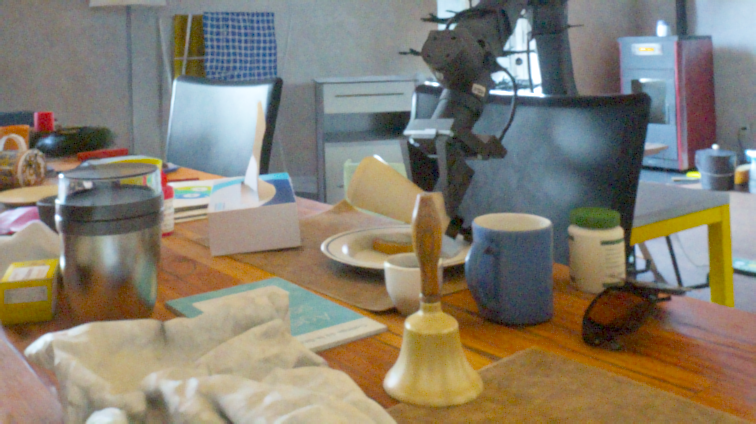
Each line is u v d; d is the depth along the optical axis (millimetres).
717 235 1304
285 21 4455
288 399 475
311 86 4547
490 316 780
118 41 3851
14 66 3549
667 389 623
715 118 5875
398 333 758
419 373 616
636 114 945
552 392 620
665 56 5683
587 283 861
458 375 617
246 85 1765
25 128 1945
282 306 666
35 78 3603
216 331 633
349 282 919
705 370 656
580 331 750
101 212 737
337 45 4675
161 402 526
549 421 574
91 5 3557
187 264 1019
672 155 5638
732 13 5980
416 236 636
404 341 638
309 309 820
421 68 5085
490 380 645
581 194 989
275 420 459
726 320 768
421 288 639
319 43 4595
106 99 3803
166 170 1721
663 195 1313
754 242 3792
